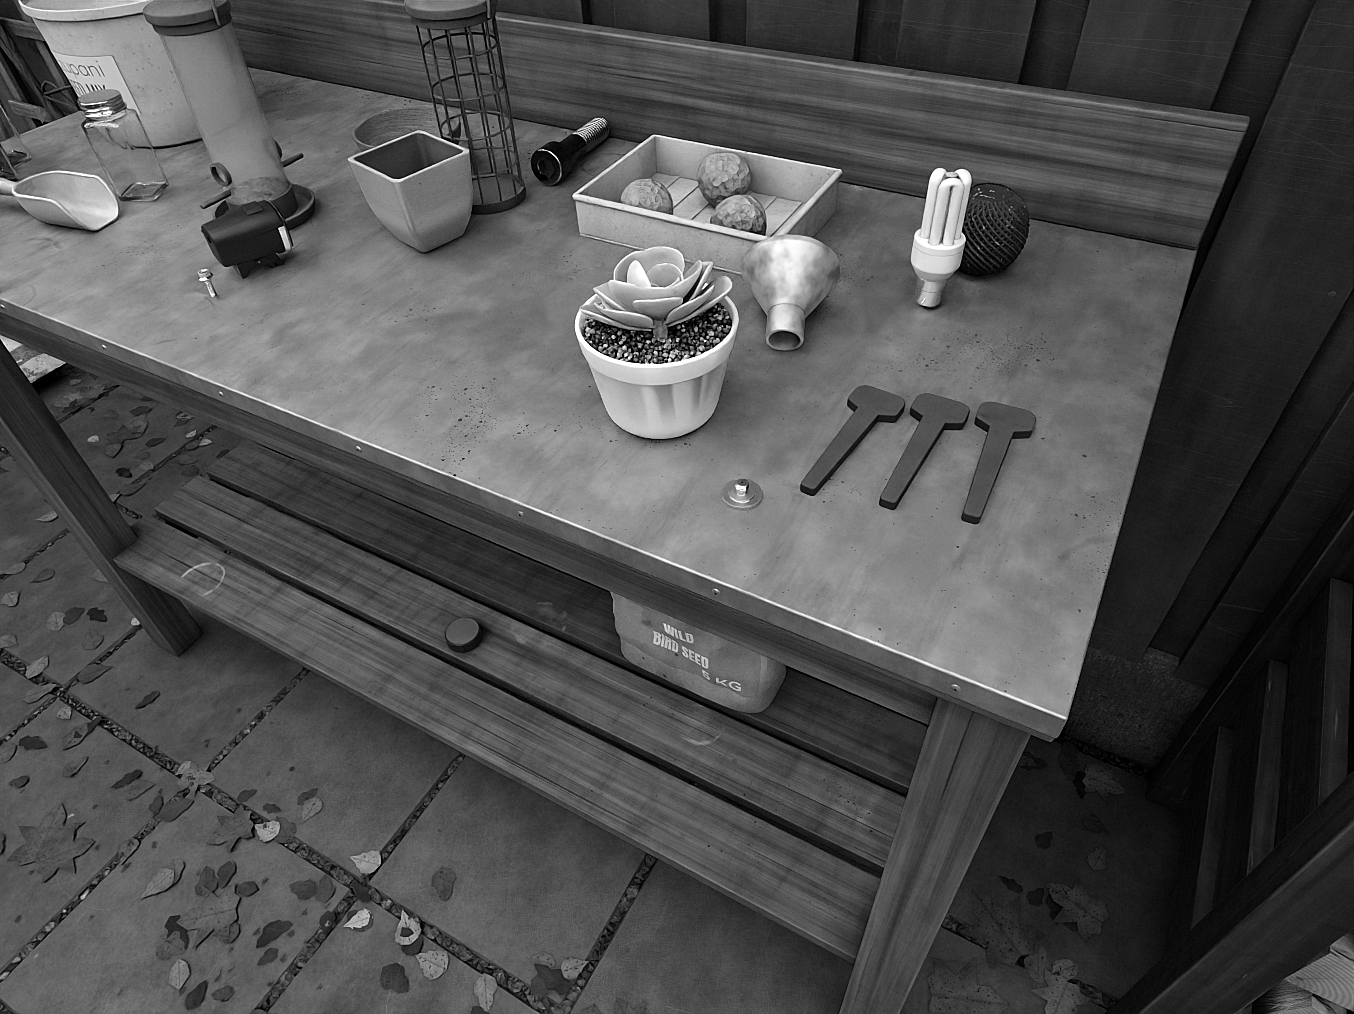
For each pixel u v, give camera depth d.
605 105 1.059
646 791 1.092
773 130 0.973
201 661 1.582
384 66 1.191
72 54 1.031
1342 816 0.670
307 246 0.919
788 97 0.940
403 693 1.209
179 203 1.003
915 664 0.527
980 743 0.579
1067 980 1.156
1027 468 0.637
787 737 1.148
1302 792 0.813
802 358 0.743
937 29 0.852
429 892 1.272
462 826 1.341
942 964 1.175
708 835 1.049
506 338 0.783
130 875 1.309
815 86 0.919
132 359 0.804
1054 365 0.723
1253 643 1.065
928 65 0.877
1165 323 0.758
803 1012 1.142
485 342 0.779
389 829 1.341
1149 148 0.804
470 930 1.233
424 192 0.842
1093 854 1.271
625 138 1.074
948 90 0.857
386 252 0.903
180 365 0.773
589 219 0.891
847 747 1.124
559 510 0.626
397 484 0.789
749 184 0.913
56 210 0.936
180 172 1.064
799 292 0.732
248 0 1.236
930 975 1.167
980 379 0.713
